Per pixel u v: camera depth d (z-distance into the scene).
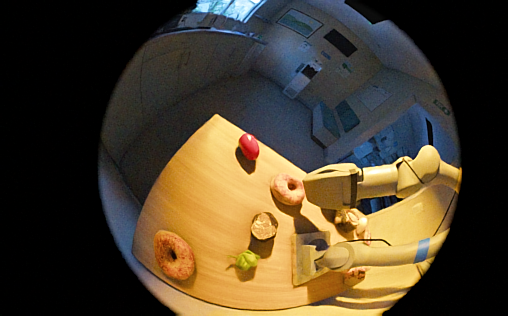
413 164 0.125
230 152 0.283
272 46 1.883
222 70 1.268
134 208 0.225
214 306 0.072
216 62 0.984
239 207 0.235
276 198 0.292
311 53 1.861
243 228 0.217
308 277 0.203
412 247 0.059
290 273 0.207
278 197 0.287
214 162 0.247
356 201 0.214
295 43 1.734
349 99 2.299
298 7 0.786
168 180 0.165
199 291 0.083
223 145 0.279
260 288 0.153
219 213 0.204
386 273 0.274
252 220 0.212
